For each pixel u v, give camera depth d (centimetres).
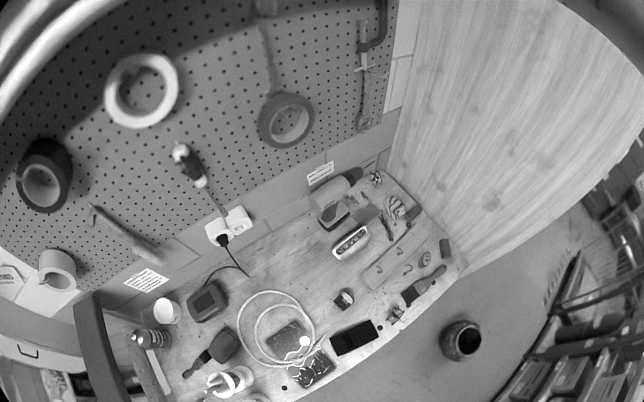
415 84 61.3
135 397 79.5
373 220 83.3
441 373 117.3
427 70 54.4
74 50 12.1
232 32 27.0
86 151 23.0
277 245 80.0
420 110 65.7
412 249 75.5
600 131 20.0
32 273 21.6
